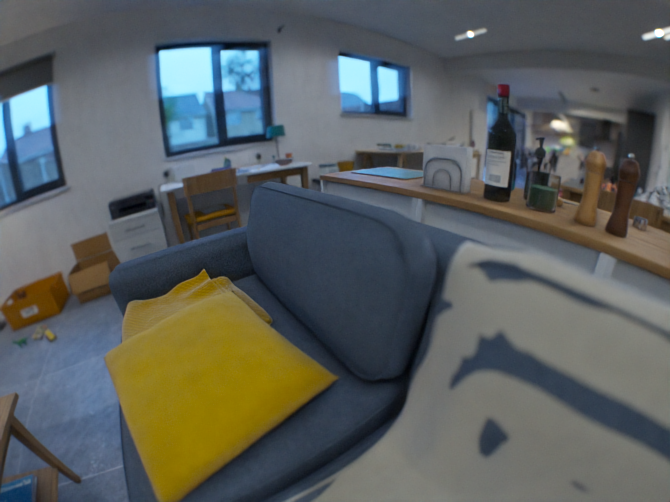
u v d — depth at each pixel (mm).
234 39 2009
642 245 325
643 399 130
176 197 1801
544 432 208
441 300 371
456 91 4155
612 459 136
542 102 5310
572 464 172
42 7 612
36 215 1434
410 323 453
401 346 469
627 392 146
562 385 201
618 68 1622
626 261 312
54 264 1660
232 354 474
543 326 234
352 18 2363
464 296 328
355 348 519
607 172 5322
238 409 395
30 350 1070
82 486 496
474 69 3358
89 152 1609
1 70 727
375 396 542
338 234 524
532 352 237
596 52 1762
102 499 485
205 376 423
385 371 487
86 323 1411
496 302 287
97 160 1682
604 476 137
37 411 705
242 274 1100
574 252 416
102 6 1028
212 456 335
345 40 2627
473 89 4462
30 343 1130
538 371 225
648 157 2578
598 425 160
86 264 1832
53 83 1126
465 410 298
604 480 136
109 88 1506
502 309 278
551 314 232
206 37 1814
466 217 621
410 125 3755
